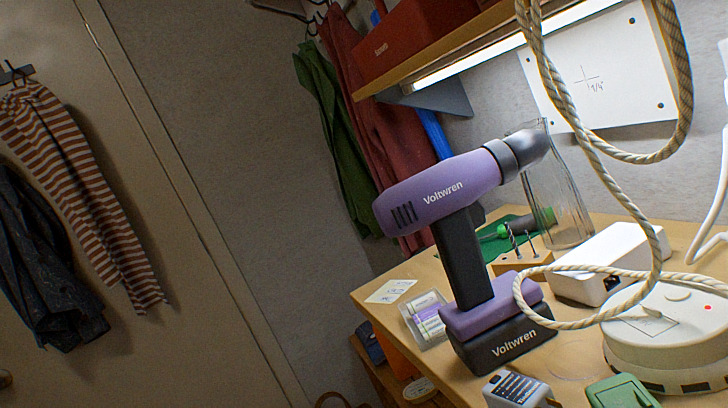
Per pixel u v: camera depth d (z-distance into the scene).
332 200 1.797
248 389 1.742
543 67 0.404
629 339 0.423
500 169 0.527
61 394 1.563
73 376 1.572
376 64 0.837
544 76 0.407
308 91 1.755
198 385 1.689
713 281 0.427
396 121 1.271
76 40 1.537
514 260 0.711
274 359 1.744
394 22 0.694
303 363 1.788
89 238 1.455
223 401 1.717
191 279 1.669
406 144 1.272
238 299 1.697
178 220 1.649
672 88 0.560
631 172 0.713
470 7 0.645
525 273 0.563
